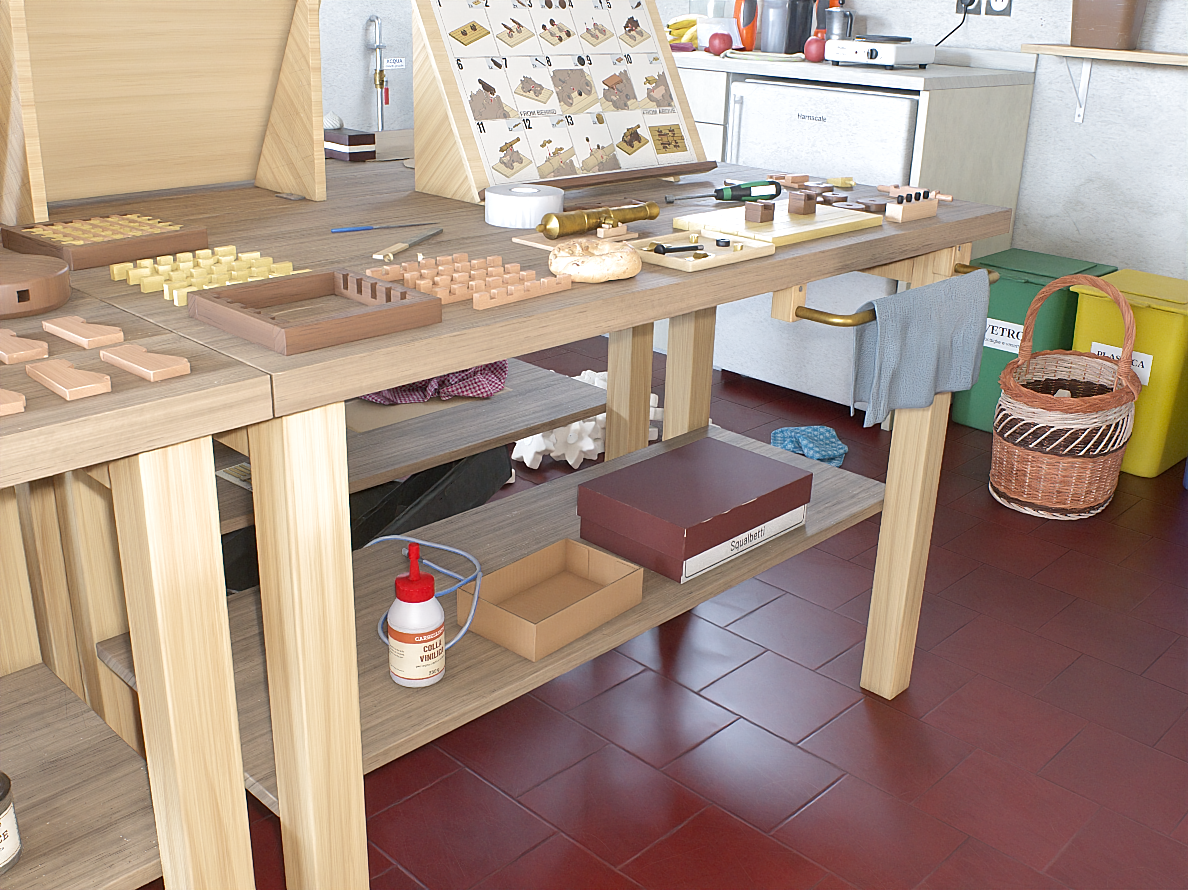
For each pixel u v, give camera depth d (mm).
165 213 1473
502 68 1615
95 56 1384
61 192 1487
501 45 1623
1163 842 1632
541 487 1873
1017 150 3260
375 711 1288
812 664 2052
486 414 2179
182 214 1470
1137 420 2868
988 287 1579
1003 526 2608
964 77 2948
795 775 1759
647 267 1264
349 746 1107
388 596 1529
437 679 1342
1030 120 3262
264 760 1200
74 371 859
